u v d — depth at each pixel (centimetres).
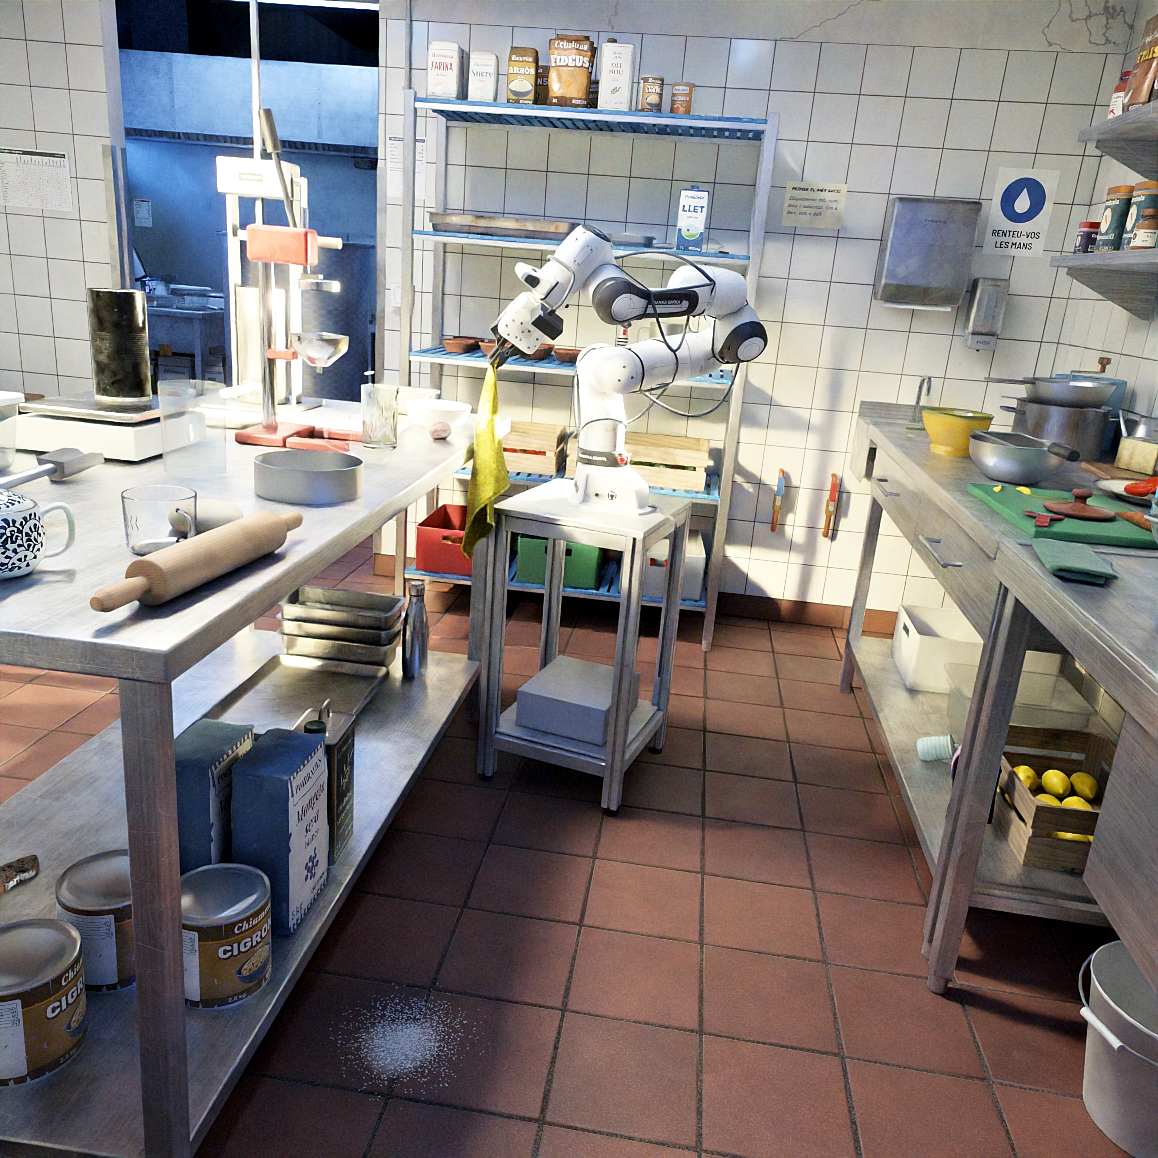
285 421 234.9
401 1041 172.3
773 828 248.5
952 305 350.3
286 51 783.6
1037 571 153.7
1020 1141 163.0
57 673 303.8
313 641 267.7
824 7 337.5
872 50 339.2
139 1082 135.8
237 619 115.1
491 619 246.6
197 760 159.8
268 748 165.0
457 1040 173.5
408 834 233.4
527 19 350.5
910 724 266.5
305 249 197.7
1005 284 345.6
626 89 315.8
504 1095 163.0
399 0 354.3
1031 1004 194.4
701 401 380.3
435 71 322.0
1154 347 282.1
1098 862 129.2
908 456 256.5
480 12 351.8
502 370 387.1
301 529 146.4
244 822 160.0
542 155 362.6
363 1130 154.7
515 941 199.7
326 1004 179.5
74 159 385.9
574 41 315.2
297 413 248.1
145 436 179.7
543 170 364.0
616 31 347.8
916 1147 160.0
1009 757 239.3
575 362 352.4
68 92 378.9
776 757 285.9
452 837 234.1
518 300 214.9
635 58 322.2
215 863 163.8
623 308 210.3
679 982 192.0
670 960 197.8
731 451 340.3
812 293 363.9
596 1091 165.3
